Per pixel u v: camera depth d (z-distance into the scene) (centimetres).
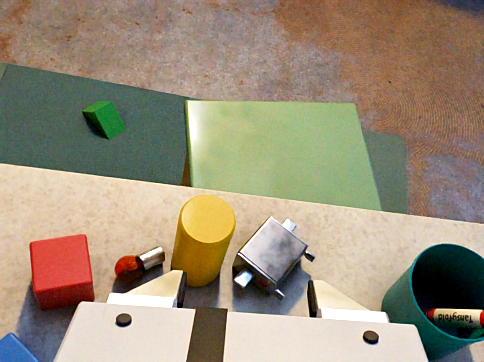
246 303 52.6
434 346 48.9
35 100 119.4
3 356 44.8
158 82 127.5
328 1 149.6
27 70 122.8
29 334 48.1
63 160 113.6
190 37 135.6
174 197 56.7
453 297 55.1
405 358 22.0
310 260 54.5
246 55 135.7
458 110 138.3
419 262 51.9
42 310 48.9
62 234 52.9
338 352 22.0
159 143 119.2
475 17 156.2
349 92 135.4
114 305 23.7
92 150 115.8
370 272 56.2
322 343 22.4
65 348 21.4
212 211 46.4
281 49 138.5
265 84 132.3
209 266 48.7
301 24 143.8
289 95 131.9
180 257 48.7
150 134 120.0
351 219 58.8
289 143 89.7
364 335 22.7
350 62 140.2
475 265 50.9
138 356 21.2
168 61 130.9
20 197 54.0
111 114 117.2
